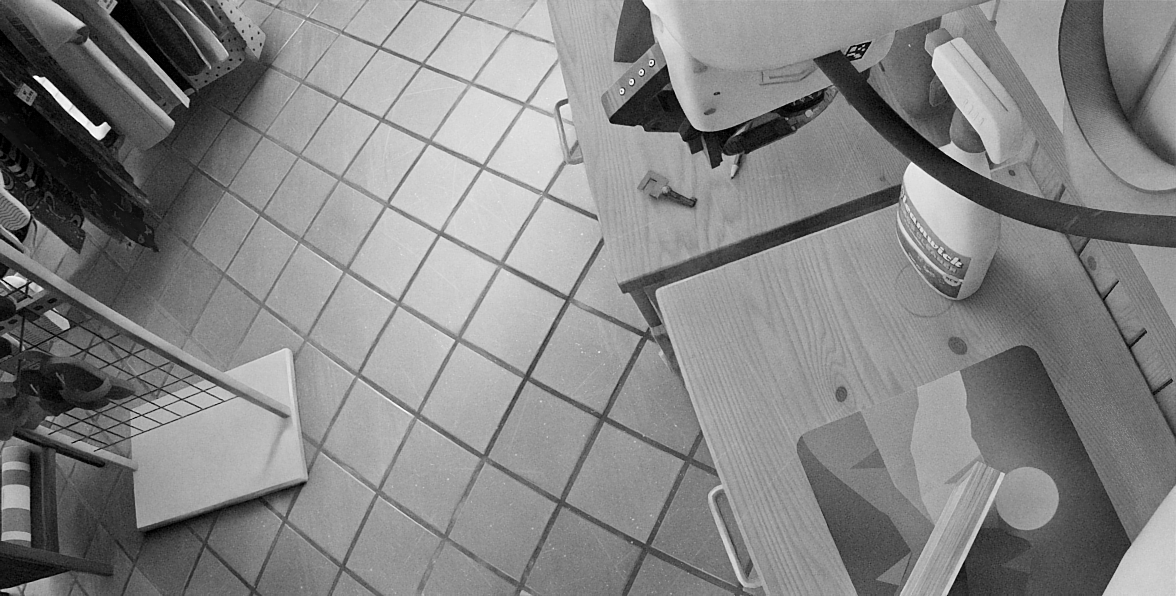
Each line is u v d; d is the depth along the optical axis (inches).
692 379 27.30
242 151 72.00
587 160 33.21
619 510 57.65
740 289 28.99
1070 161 24.58
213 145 72.30
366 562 53.43
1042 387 27.45
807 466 25.91
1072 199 29.41
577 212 69.91
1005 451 26.33
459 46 79.03
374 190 70.22
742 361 27.70
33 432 39.91
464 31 80.06
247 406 57.53
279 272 65.45
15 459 42.57
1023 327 28.63
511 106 75.30
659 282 31.94
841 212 33.07
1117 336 28.54
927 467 26.02
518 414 60.80
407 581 53.14
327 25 80.92
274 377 59.15
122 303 62.14
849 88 8.47
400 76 77.04
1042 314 28.89
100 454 47.93
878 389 27.39
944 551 21.04
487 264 67.07
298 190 69.91
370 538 54.47
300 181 70.42
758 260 29.56
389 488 56.73
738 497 25.40
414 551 54.43
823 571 24.32
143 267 64.41
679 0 4.77
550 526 56.66
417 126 73.95
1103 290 29.29
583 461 59.40
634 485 58.69
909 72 33.73
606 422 61.06
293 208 68.88
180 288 63.66
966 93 20.72
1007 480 25.85
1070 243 30.39
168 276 64.18
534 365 62.97
